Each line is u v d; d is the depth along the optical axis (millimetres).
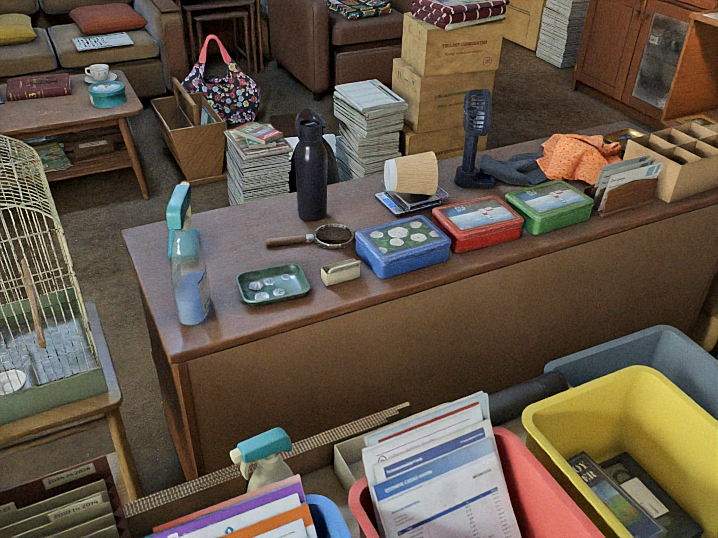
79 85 3101
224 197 3192
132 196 3184
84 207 3095
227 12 4281
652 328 1773
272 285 1358
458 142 3180
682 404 1162
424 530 1005
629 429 1284
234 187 2950
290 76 4502
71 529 927
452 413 1044
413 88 2980
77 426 1256
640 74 4378
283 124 3849
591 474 1208
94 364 1302
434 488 1021
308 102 4147
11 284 2620
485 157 1806
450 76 2951
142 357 2306
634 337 1742
